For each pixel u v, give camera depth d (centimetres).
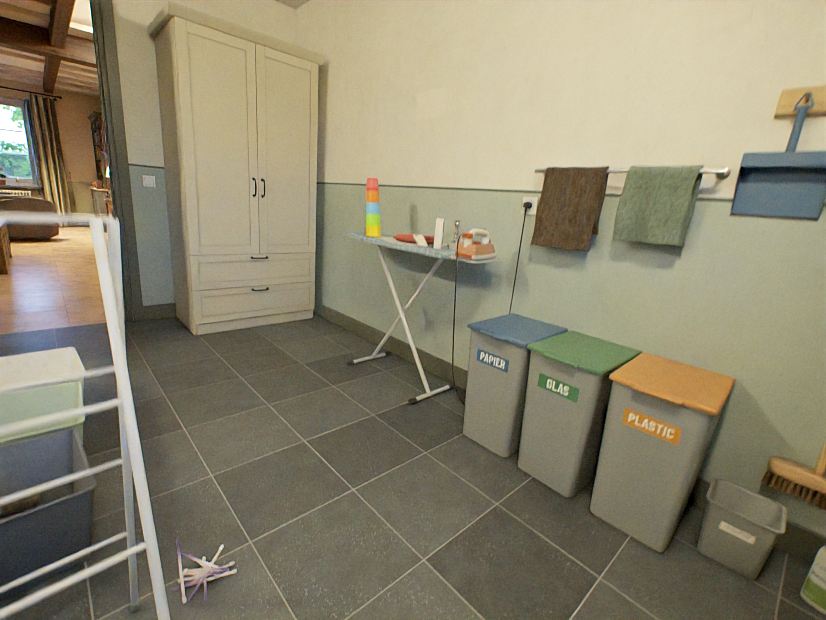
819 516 135.0
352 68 294.1
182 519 133.9
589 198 169.3
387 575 120.1
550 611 113.4
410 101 254.2
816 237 127.7
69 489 136.3
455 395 238.1
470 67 217.5
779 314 136.5
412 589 116.4
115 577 112.6
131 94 281.9
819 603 120.0
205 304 296.8
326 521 138.1
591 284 182.8
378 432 193.6
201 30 253.4
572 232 176.6
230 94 274.0
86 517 112.0
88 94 822.6
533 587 120.2
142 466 62.1
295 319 351.8
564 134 183.8
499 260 197.5
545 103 188.7
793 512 139.9
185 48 250.1
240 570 117.8
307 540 129.9
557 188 179.9
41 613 101.8
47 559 108.4
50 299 353.7
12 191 776.7
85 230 813.6
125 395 60.6
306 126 315.5
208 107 267.0
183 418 191.5
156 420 188.1
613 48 164.5
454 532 138.0
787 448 139.1
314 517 139.4
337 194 328.6
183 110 257.3
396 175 272.3
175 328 308.9
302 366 260.2
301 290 348.4
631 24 158.7
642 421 133.2
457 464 174.6
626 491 140.9
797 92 125.8
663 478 131.4
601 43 167.6
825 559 118.5
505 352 171.3
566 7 176.4
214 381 230.4
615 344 171.1
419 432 196.5
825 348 129.2
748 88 135.5
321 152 339.0
